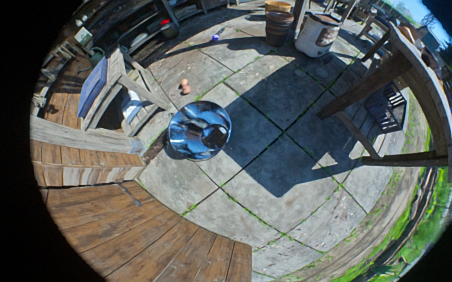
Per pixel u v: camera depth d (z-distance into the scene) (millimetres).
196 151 597
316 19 563
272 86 900
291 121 837
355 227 610
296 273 490
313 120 838
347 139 804
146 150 791
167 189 726
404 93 952
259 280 469
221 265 325
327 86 908
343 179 736
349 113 599
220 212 697
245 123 834
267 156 786
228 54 989
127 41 965
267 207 707
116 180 498
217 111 599
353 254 489
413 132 767
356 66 992
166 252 265
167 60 1009
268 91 890
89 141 281
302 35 775
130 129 668
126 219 303
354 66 989
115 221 228
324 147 795
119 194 434
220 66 953
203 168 768
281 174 759
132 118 688
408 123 836
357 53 1063
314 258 545
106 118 588
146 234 307
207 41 1056
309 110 856
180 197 715
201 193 727
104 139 409
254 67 944
